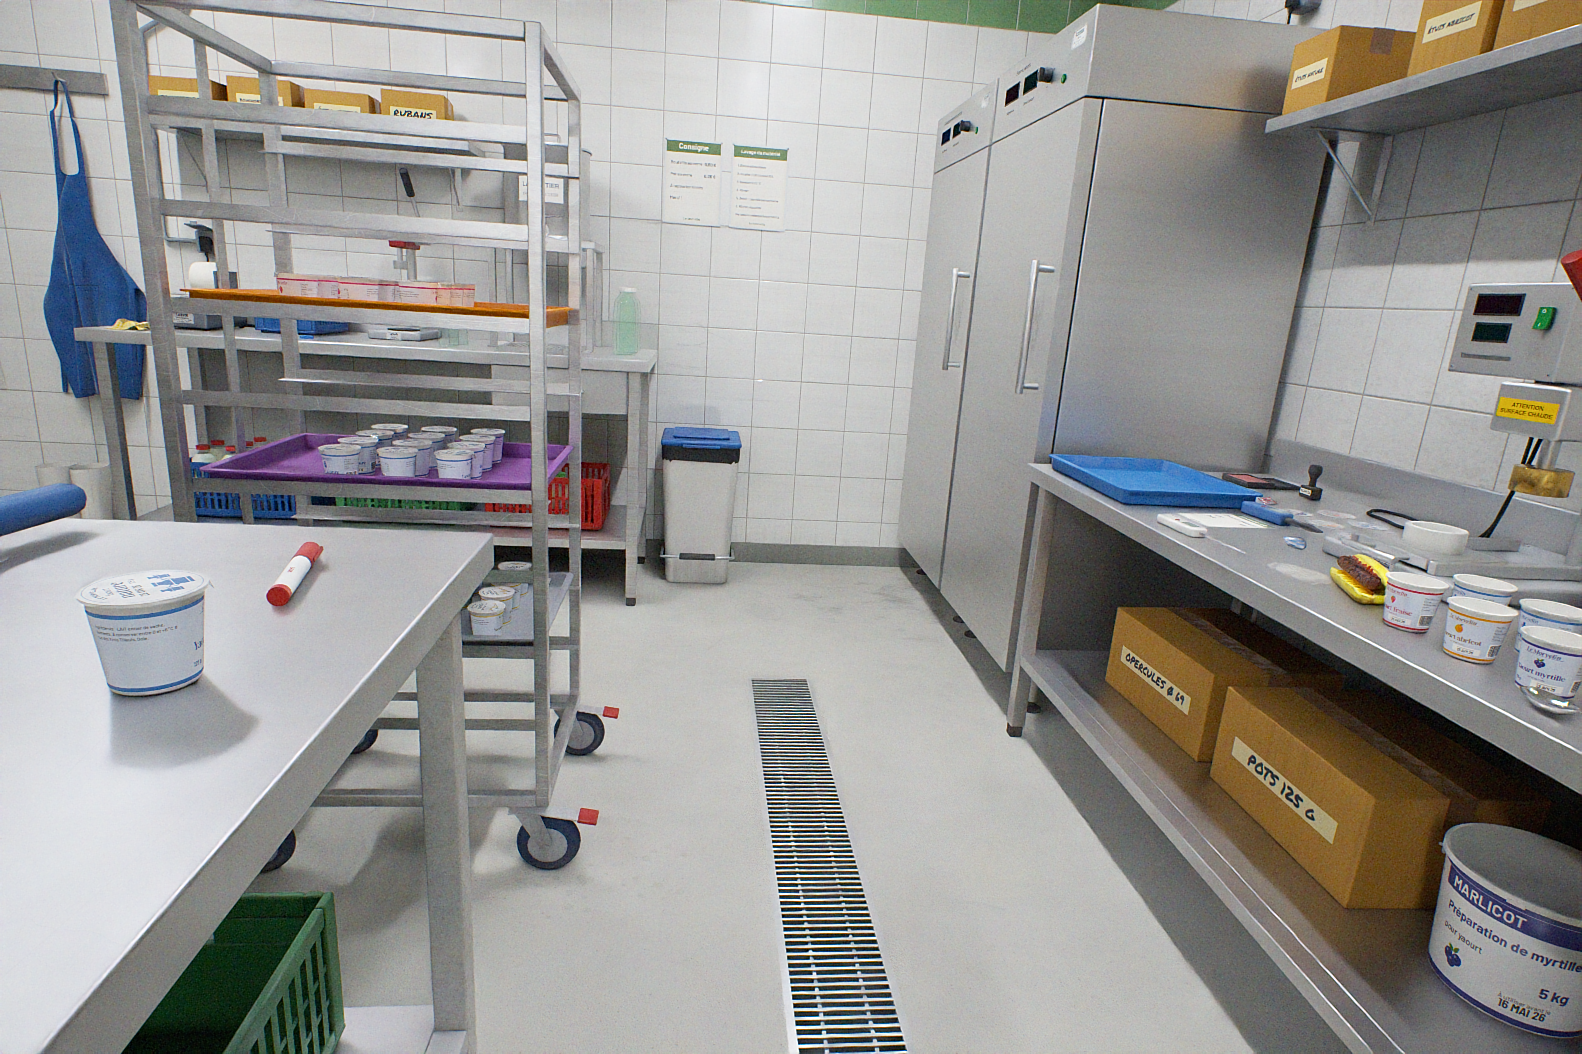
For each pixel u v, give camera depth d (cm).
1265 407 233.7
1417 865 136.8
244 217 138.3
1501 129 173.1
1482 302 145.6
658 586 343.2
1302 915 135.9
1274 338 228.8
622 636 291.5
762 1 324.9
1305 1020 147.8
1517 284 139.7
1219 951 162.8
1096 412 229.3
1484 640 103.6
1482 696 95.0
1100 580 242.4
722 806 198.4
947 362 299.1
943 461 315.8
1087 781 219.6
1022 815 202.8
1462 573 131.5
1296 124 196.7
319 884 164.6
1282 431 234.6
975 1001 147.2
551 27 320.4
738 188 341.1
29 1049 30.4
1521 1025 115.7
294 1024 90.0
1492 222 174.3
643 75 327.7
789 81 333.3
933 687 268.2
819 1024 141.7
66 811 43.5
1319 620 118.7
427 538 92.6
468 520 196.7
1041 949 160.3
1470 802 134.4
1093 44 205.2
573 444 194.6
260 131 299.0
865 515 382.7
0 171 315.1
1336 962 126.2
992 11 333.7
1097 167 212.7
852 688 263.8
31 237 321.7
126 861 40.2
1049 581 240.9
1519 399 136.4
